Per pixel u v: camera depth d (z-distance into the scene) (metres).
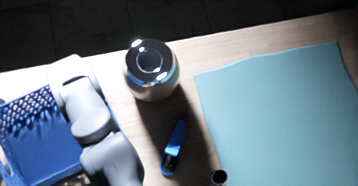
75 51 1.995
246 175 0.950
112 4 2.068
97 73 1.017
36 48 1.996
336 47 1.040
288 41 1.048
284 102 1.000
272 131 0.979
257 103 0.998
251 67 1.022
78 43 2.006
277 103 0.999
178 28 2.036
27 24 2.030
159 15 2.055
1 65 1.969
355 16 1.071
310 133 0.979
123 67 0.882
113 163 0.509
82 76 0.725
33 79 1.010
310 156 0.964
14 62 1.974
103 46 2.004
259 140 0.973
